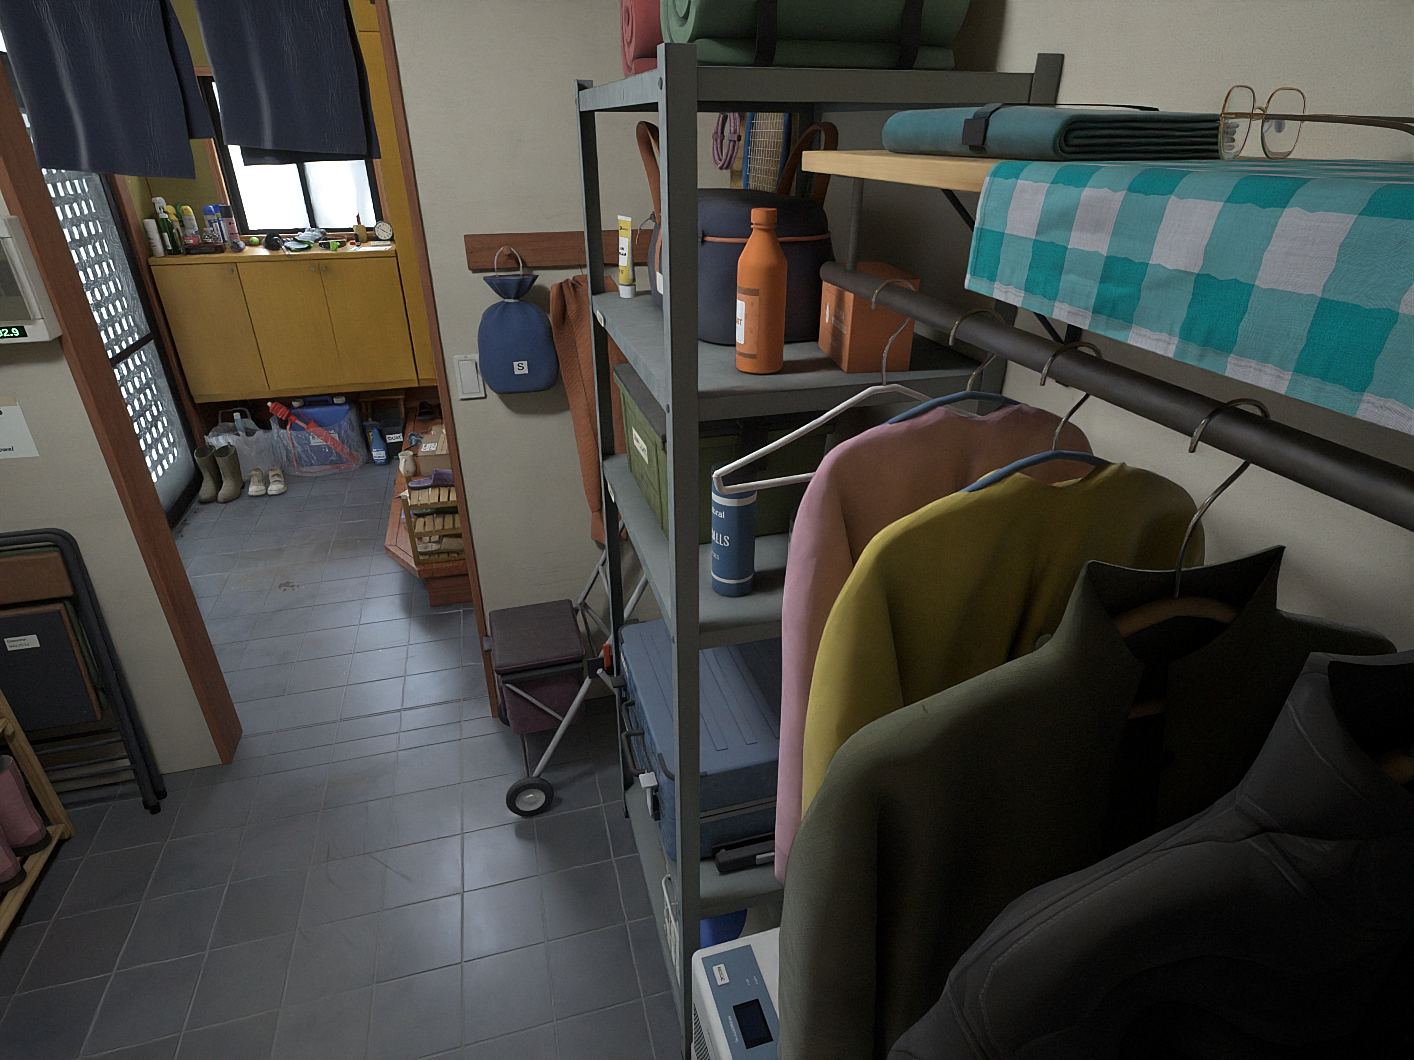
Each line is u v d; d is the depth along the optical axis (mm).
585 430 2167
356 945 1908
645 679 1667
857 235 852
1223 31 721
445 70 1799
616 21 1847
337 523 3940
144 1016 1755
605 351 1663
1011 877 564
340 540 3778
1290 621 528
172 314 4010
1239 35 707
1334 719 329
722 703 1598
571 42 1841
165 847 2169
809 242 1168
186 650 2242
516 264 2011
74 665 2056
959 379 1074
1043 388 1018
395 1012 1764
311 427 4410
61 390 1878
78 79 1657
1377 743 406
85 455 1955
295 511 4058
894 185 1310
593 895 2033
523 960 1875
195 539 3786
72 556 2004
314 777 2400
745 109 1521
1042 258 501
